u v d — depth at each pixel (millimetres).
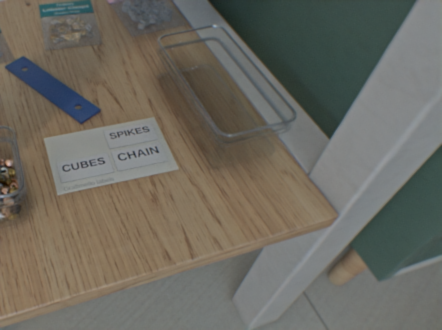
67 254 343
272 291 508
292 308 623
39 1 573
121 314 620
